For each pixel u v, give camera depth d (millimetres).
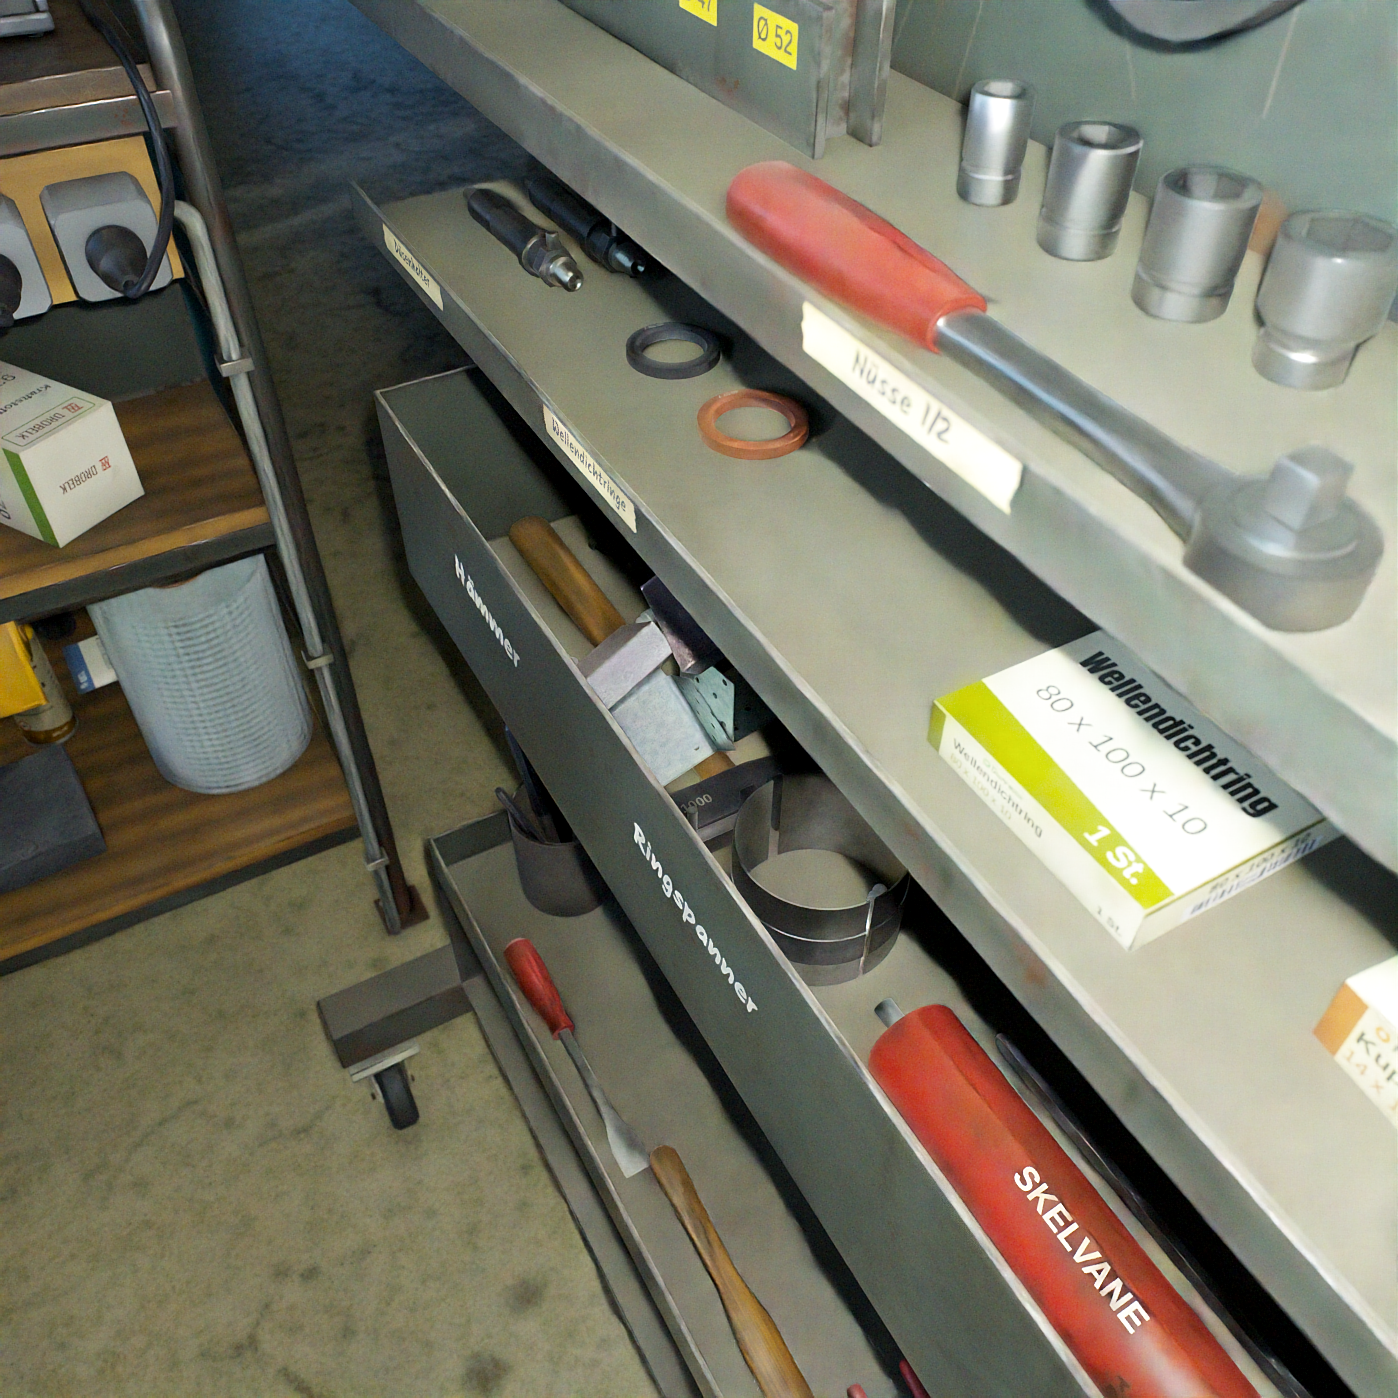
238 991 1621
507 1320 1333
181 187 2092
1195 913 415
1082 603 306
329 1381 1289
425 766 1909
